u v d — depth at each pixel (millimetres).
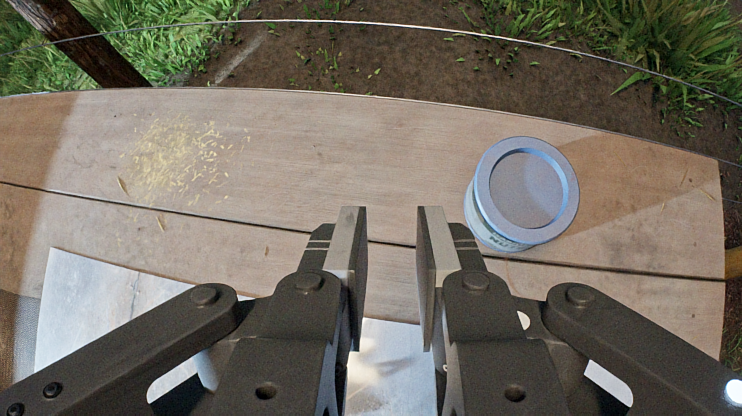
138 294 370
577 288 62
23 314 382
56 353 363
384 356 333
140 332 59
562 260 337
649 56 1250
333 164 383
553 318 60
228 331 66
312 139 392
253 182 388
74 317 372
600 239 337
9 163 444
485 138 374
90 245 393
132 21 1537
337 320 63
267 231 374
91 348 54
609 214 342
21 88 1554
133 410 51
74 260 388
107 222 397
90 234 396
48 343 367
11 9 1657
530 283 336
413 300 345
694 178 337
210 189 391
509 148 302
